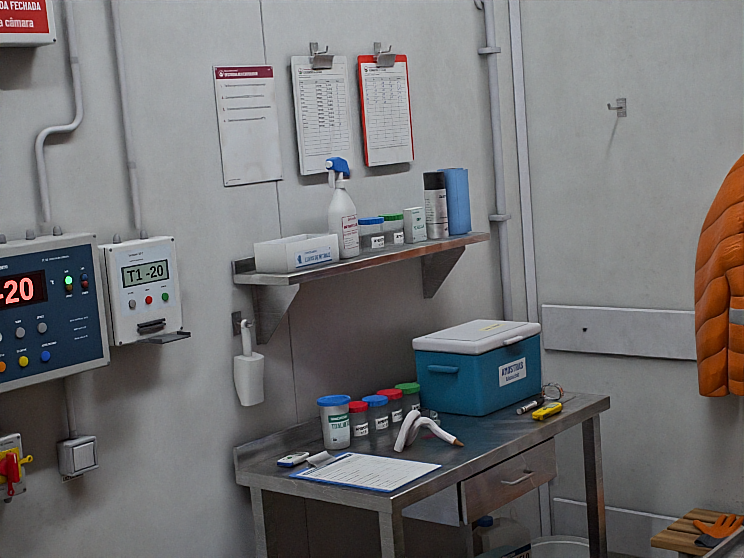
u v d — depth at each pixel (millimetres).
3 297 2453
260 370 3096
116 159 2798
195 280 2997
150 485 2903
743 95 3619
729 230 3557
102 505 2793
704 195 3745
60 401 2695
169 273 2838
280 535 3260
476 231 3945
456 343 3429
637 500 4066
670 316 3863
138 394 2867
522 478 3147
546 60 4026
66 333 2575
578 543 4169
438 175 3549
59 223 2681
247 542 3163
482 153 3960
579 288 4081
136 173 2845
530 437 3220
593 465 3556
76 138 2710
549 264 4141
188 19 2958
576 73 3962
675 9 3713
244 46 3108
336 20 3382
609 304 4017
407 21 3632
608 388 4069
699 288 3712
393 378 3624
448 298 3833
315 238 3099
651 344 3921
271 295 3124
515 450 3164
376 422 3328
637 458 4041
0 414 2578
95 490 2777
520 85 4090
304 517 3332
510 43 4072
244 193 3121
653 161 3836
